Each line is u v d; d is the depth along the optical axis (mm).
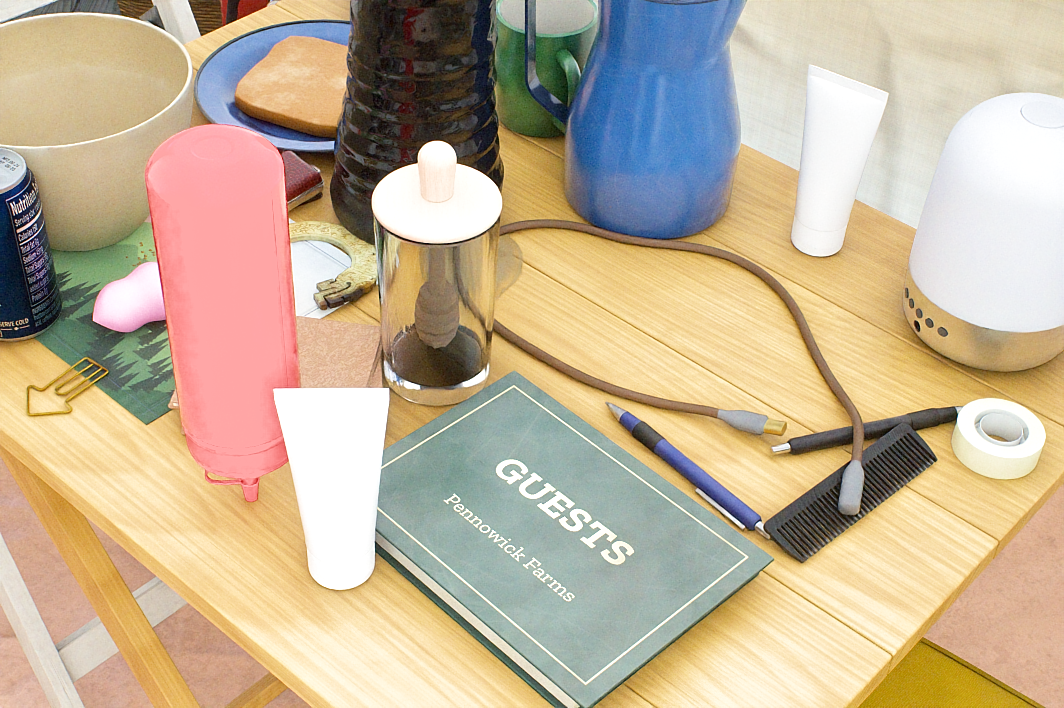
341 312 1099
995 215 992
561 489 950
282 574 920
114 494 962
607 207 1163
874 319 1116
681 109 1111
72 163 1034
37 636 1523
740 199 1219
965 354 1060
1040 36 1832
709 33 1083
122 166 1054
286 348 865
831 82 1097
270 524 949
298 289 1115
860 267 1161
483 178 976
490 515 932
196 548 932
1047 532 1927
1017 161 977
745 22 2072
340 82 1288
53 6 2785
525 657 855
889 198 2084
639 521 933
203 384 859
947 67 1933
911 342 1099
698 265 1155
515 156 1251
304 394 834
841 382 1065
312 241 1157
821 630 904
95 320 1059
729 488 986
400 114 1083
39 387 1031
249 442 887
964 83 1929
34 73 1170
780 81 2093
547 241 1170
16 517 1880
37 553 1840
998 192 984
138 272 1062
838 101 1096
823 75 1098
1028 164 975
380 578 921
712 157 1139
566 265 1149
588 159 1150
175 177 783
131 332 1073
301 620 895
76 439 996
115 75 1179
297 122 1250
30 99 1174
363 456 855
